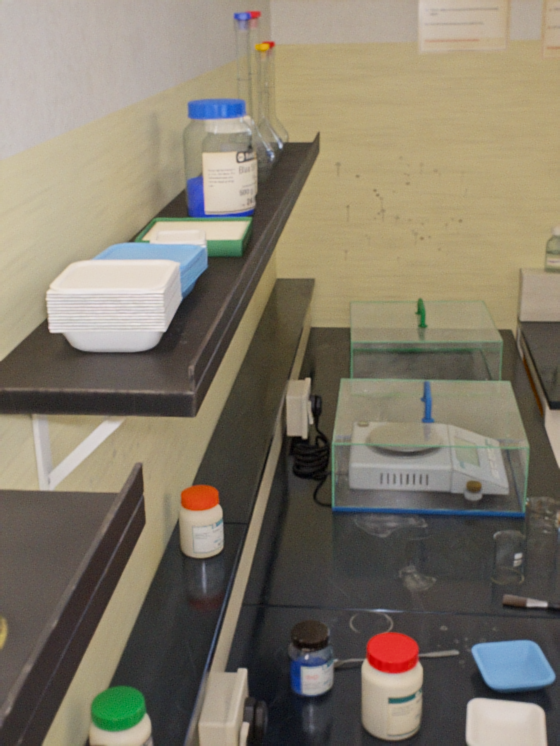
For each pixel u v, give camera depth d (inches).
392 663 45.63
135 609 47.54
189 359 29.99
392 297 103.58
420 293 103.13
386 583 59.35
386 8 94.14
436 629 54.96
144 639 45.95
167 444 53.85
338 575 60.28
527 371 98.82
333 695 50.00
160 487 52.36
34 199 33.19
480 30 93.90
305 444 76.98
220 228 44.09
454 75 95.53
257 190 55.59
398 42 95.05
